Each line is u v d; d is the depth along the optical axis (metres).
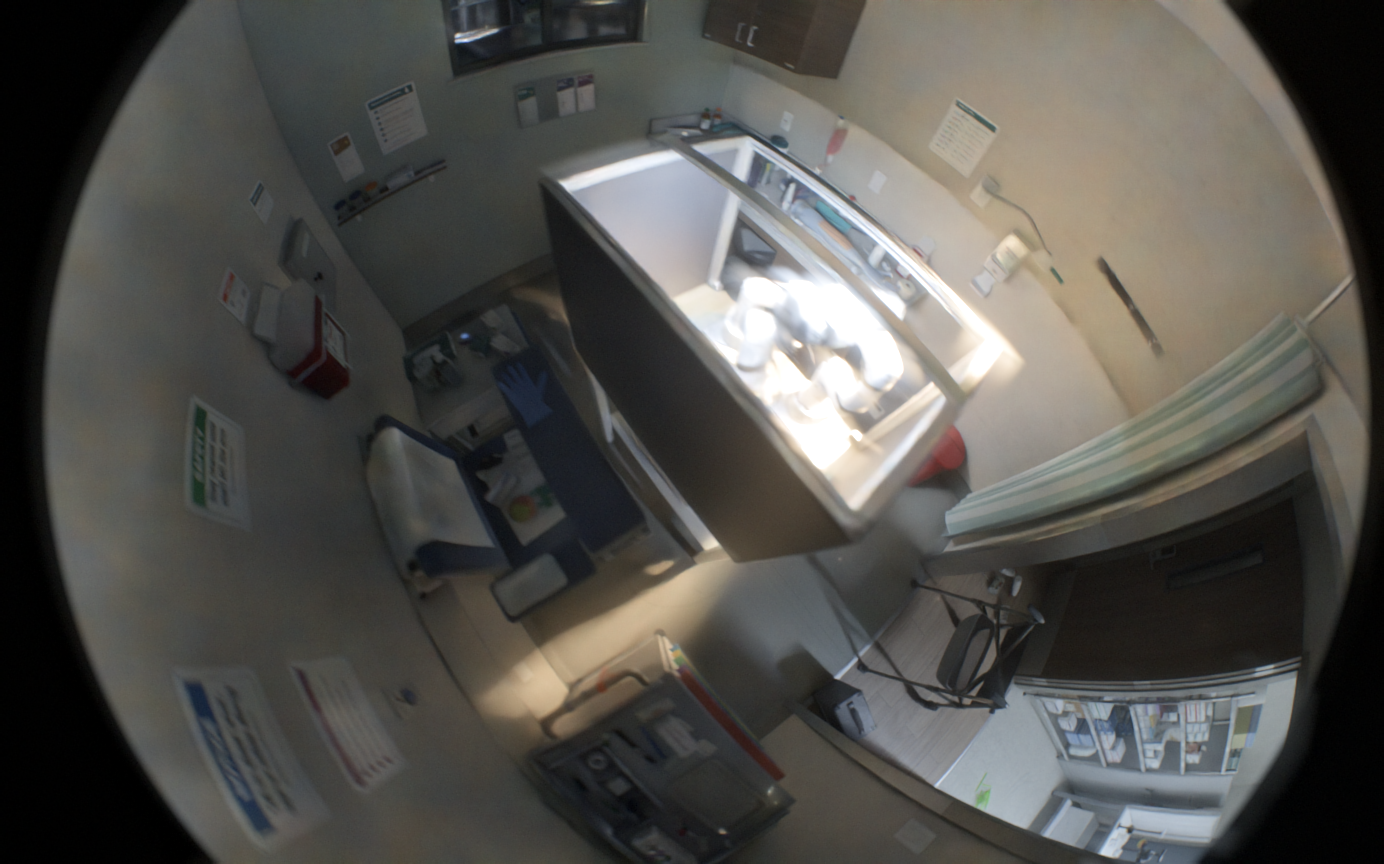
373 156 0.964
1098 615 1.314
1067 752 1.261
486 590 1.268
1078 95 0.531
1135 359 0.852
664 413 0.741
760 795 0.657
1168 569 0.942
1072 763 1.120
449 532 0.815
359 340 1.146
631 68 1.429
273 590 0.291
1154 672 0.631
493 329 1.214
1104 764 0.801
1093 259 0.865
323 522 0.532
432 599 0.838
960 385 0.562
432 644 0.693
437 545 0.739
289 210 0.648
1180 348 0.630
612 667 1.287
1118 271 0.785
